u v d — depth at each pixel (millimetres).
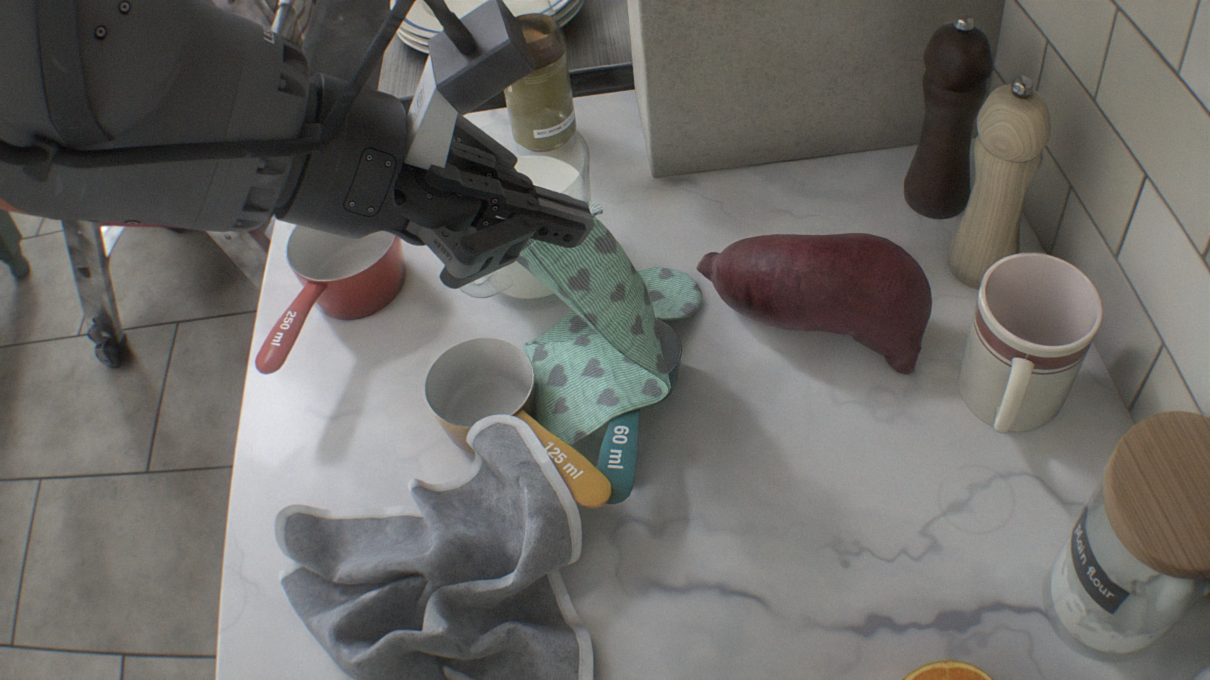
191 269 2026
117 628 1379
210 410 1740
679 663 505
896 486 582
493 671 499
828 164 800
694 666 503
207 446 1677
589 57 912
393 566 512
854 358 656
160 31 317
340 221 432
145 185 355
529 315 694
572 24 957
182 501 1584
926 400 627
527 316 694
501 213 517
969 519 561
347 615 493
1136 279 577
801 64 733
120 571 1465
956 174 722
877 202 765
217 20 375
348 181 420
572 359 622
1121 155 575
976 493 574
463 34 413
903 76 757
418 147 448
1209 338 495
